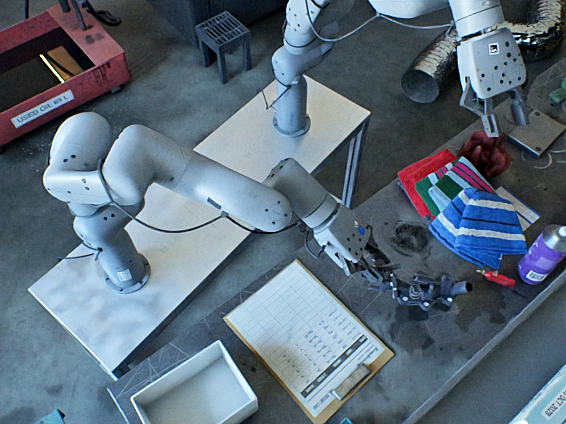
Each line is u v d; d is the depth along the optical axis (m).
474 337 1.179
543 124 1.486
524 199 1.377
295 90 1.592
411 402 1.106
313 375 1.136
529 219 1.341
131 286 1.453
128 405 1.114
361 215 1.360
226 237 1.543
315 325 1.197
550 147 1.469
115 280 1.422
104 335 1.389
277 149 1.719
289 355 1.160
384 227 1.339
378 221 1.349
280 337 1.183
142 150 0.927
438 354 1.160
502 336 0.528
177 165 0.952
